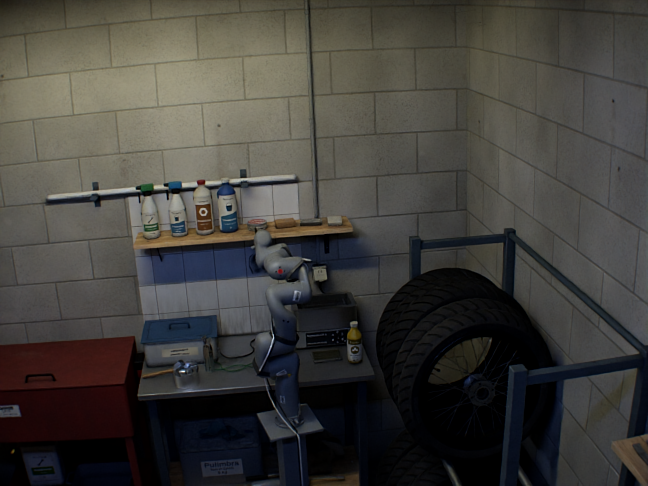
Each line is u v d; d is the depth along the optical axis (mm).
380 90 3489
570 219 2520
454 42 3464
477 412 2880
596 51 2193
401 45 3437
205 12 3275
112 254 3553
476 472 2851
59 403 3189
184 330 3506
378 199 3648
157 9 3240
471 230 3673
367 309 3815
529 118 2804
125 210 3498
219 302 3691
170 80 3346
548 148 2654
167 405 3753
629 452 1852
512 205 3079
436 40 3450
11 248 3473
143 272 3594
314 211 3604
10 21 3155
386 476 3176
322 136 3519
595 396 2397
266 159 3517
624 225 2136
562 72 2461
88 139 3373
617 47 2058
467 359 3898
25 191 3401
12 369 3321
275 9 3313
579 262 2474
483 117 3340
